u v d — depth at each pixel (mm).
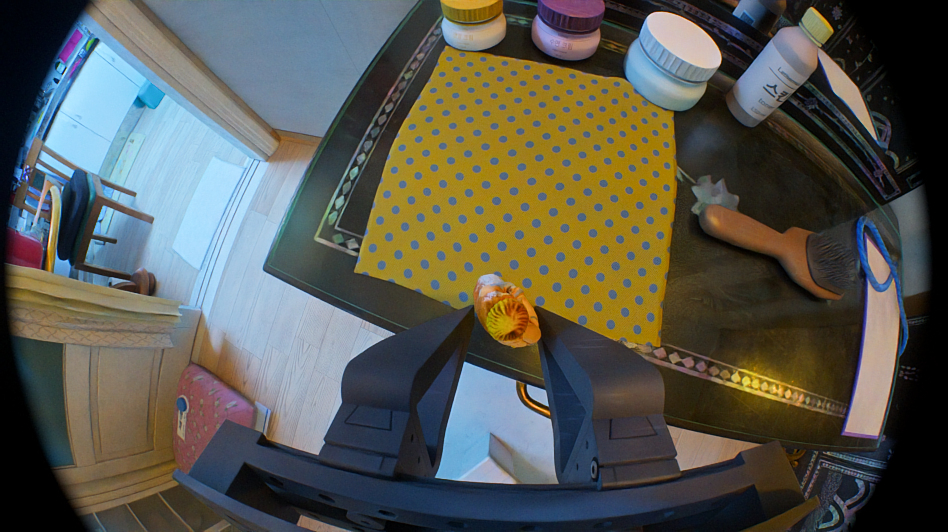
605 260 212
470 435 837
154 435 764
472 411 851
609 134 230
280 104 830
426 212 230
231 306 995
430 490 53
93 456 404
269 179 1081
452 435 841
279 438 887
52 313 292
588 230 217
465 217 226
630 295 205
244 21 444
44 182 490
